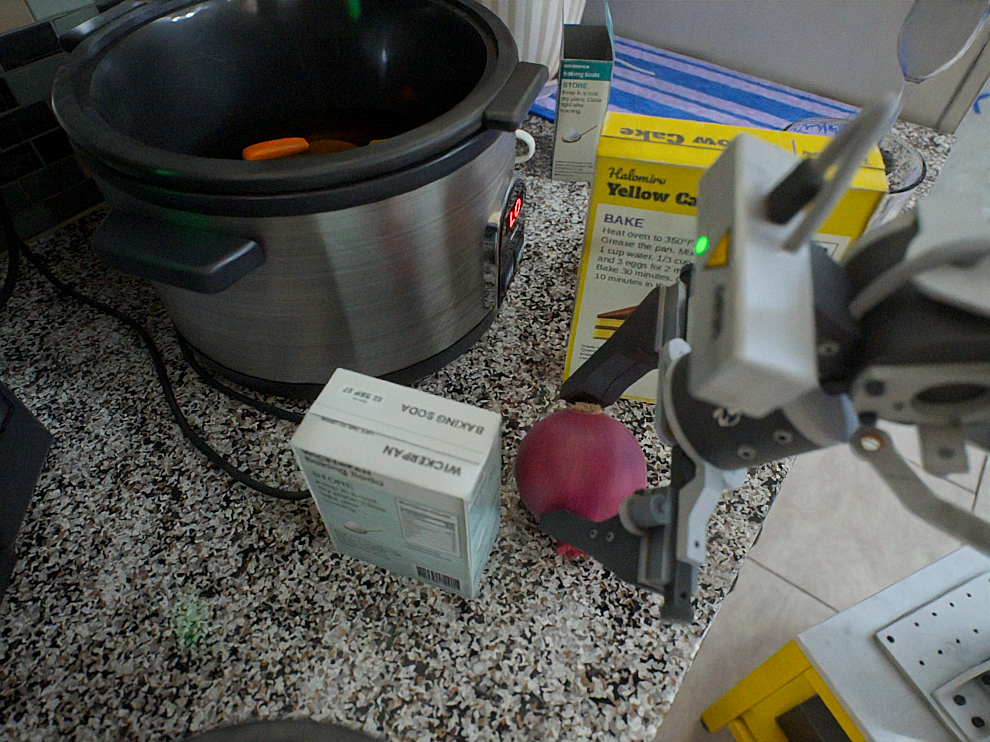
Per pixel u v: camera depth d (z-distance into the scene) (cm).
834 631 76.2
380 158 30.4
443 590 35.8
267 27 46.3
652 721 31.6
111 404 44.1
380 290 36.4
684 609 24.1
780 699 100.6
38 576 36.1
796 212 18.2
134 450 41.7
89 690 32.3
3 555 34.0
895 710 70.6
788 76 75.7
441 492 27.0
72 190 56.7
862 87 71.8
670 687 32.6
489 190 37.9
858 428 21.7
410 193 32.7
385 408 29.2
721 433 24.4
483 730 31.3
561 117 57.4
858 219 30.7
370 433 28.4
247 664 33.2
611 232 34.4
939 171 64.5
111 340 48.0
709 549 37.6
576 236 56.8
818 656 74.3
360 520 32.1
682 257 34.5
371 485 28.6
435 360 43.5
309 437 28.2
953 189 147.8
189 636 34.0
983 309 16.6
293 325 37.1
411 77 48.5
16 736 30.9
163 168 29.6
